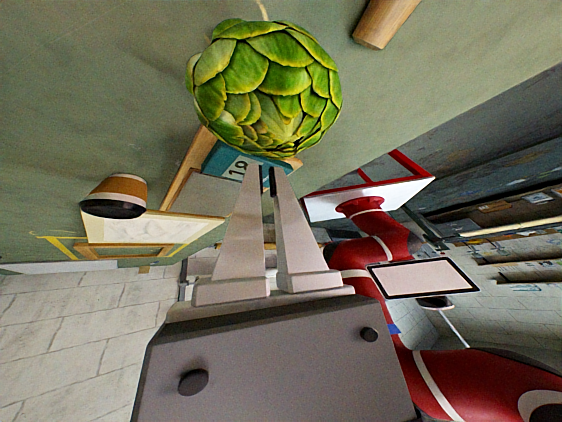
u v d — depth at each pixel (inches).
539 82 33.05
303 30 3.42
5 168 9.08
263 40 3.03
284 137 3.90
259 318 2.06
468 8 5.27
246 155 8.49
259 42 3.03
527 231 88.41
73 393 34.60
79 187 11.40
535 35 6.19
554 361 78.72
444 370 10.48
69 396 34.17
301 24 5.16
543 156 62.74
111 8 4.43
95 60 5.37
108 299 46.05
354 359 2.10
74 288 44.18
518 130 46.41
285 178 3.97
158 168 10.55
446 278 20.59
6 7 4.22
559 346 86.15
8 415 30.11
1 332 34.94
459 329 111.81
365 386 2.01
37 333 37.02
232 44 3.07
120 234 19.48
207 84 3.42
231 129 3.98
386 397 2.02
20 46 4.88
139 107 6.91
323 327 2.16
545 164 69.67
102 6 4.38
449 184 77.71
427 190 81.60
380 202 28.76
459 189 85.75
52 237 19.55
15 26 4.52
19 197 11.64
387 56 6.25
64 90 6.03
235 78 3.25
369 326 2.37
